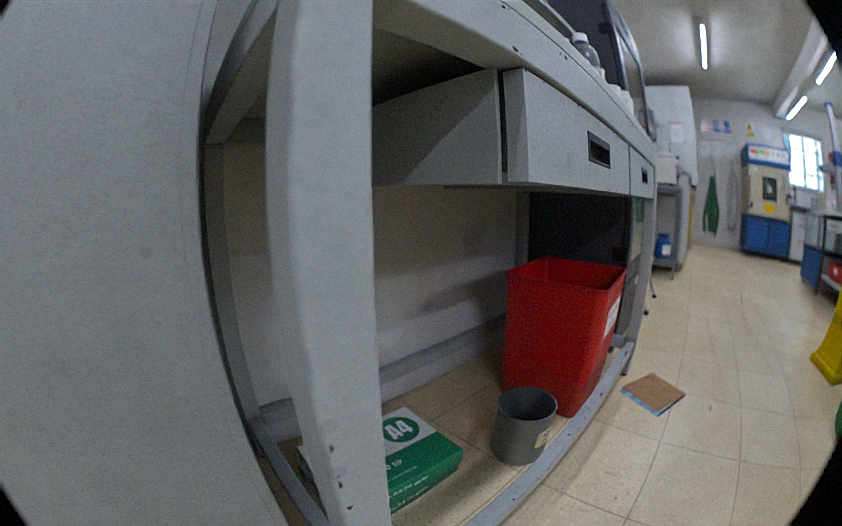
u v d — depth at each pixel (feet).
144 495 0.456
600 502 1.420
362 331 0.492
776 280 4.980
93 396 0.408
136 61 0.406
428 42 0.634
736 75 6.357
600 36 2.741
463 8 0.539
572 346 2.397
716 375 2.368
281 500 1.633
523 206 3.876
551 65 0.801
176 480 0.536
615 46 2.645
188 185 0.553
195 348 0.596
